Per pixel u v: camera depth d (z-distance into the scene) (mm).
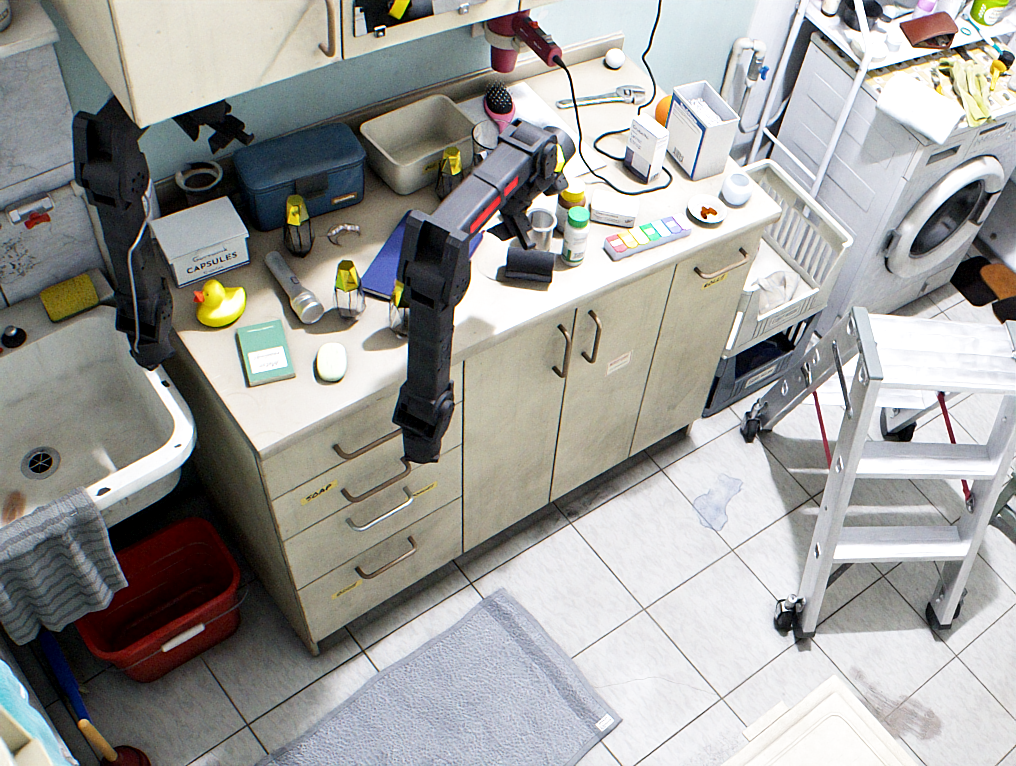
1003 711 2874
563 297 1848
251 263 1625
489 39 1810
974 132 2684
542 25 1988
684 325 2305
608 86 2144
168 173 1574
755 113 2836
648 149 1982
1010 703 2894
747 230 2127
